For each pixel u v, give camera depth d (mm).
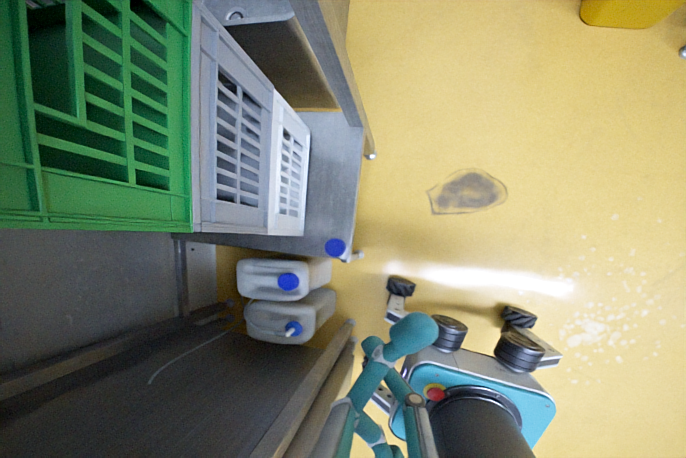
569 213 671
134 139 202
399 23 645
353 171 542
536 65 610
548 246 700
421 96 676
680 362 697
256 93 345
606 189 641
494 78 634
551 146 644
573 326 734
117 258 606
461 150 688
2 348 420
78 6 146
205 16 236
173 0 207
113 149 268
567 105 617
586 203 658
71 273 515
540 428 408
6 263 414
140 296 680
